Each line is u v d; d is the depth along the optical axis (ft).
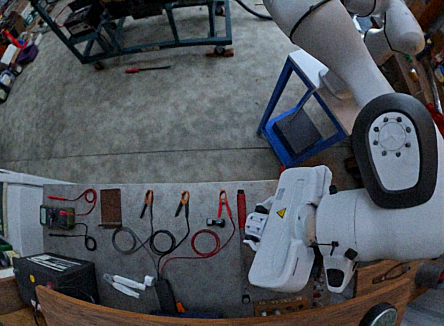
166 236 1.919
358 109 2.061
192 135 5.055
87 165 4.924
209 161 4.919
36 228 2.297
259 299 1.780
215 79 5.382
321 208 0.693
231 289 1.807
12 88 5.701
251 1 6.132
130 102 5.278
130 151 4.989
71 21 3.567
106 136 5.084
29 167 4.930
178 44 4.946
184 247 1.898
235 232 1.926
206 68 5.464
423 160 0.368
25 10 5.528
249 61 5.508
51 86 5.534
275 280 0.707
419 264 1.545
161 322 0.746
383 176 0.466
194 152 4.966
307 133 4.186
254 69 5.447
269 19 5.909
